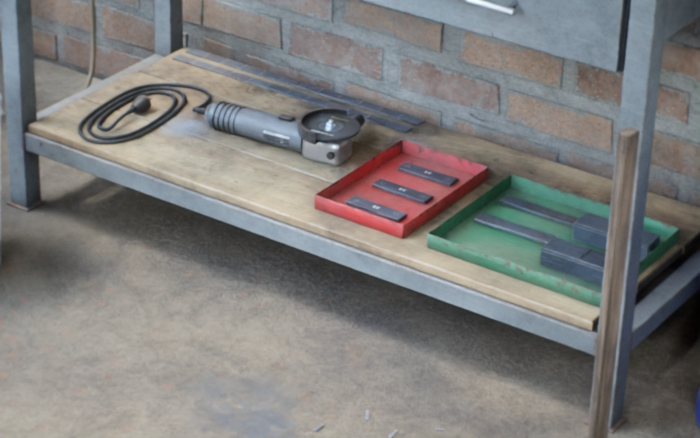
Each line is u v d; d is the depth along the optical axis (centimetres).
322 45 441.5
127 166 405.9
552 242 371.6
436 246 375.2
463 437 358.2
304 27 442.4
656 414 366.3
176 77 439.2
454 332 388.9
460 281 368.5
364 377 374.2
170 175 399.9
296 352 381.1
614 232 296.9
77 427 357.6
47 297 395.9
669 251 378.1
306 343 383.9
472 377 375.3
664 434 360.8
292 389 370.1
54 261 408.3
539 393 371.2
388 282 404.7
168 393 367.8
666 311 367.2
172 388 369.2
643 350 385.1
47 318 389.2
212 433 357.1
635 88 330.5
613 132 408.1
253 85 436.8
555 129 415.2
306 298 398.4
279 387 370.5
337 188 393.7
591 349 356.6
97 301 395.2
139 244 415.3
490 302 365.5
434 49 424.8
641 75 328.9
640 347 386.0
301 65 447.5
